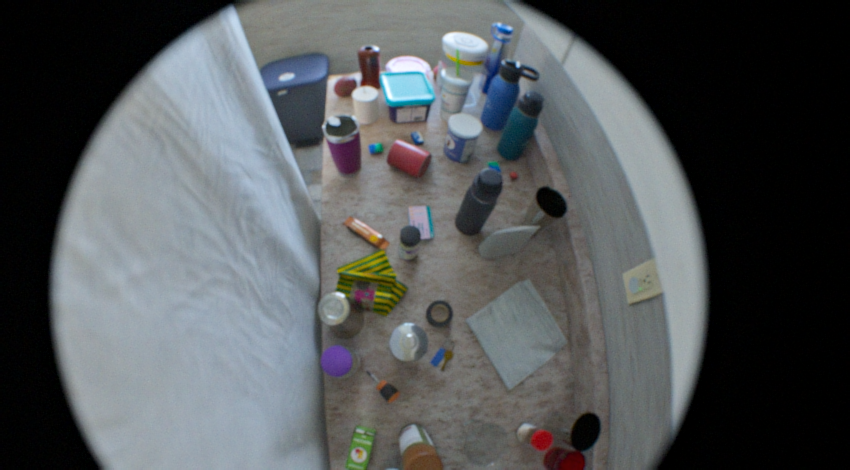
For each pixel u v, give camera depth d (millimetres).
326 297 575
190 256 250
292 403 502
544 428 627
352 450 611
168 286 217
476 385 670
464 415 655
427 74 923
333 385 682
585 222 636
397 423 657
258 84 358
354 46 1507
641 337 456
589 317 597
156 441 166
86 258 125
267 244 436
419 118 838
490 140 835
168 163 199
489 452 629
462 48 647
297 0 1091
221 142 279
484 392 665
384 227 770
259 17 1157
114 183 142
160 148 184
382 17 1284
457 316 710
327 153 836
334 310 570
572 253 650
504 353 680
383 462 635
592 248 621
